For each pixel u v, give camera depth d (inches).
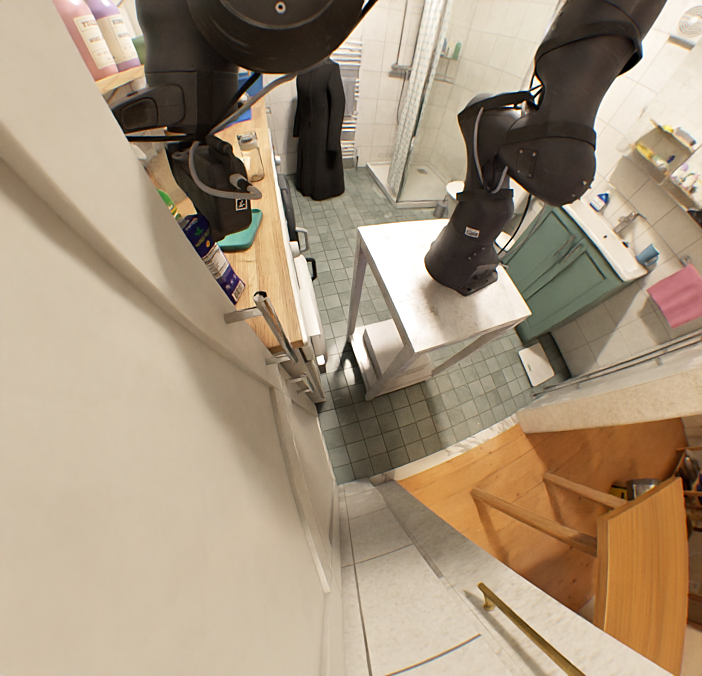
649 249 24.71
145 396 2.96
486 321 19.30
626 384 22.37
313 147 57.04
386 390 42.94
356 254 26.37
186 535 2.62
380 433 44.51
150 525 2.06
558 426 35.05
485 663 3.48
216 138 5.71
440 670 3.78
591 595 25.79
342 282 58.86
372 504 25.04
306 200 73.15
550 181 8.14
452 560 12.37
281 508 7.59
